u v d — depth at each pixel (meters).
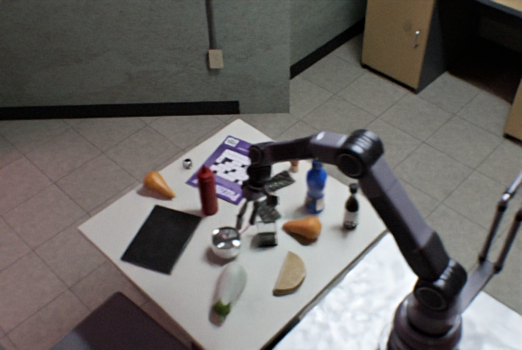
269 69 3.184
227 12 2.939
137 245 1.830
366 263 1.787
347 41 3.870
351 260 1.776
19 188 3.060
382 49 3.442
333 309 1.682
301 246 1.818
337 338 1.619
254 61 3.147
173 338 1.908
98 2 2.900
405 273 1.757
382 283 1.736
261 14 2.946
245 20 2.971
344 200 1.941
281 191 1.979
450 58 3.567
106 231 1.886
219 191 1.981
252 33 3.024
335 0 3.544
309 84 3.576
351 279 1.749
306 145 1.289
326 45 3.711
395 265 1.778
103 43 3.068
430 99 3.438
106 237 1.870
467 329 1.624
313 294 1.698
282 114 3.392
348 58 3.746
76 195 3.011
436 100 3.430
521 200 2.883
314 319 1.662
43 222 2.895
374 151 1.204
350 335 1.624
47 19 2.968
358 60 3.728
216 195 1.879
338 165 1.235
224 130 2.201
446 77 3.576
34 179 3.101
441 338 1.370
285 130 3.297
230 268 1.677
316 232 1.796
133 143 3.267
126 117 3.423
